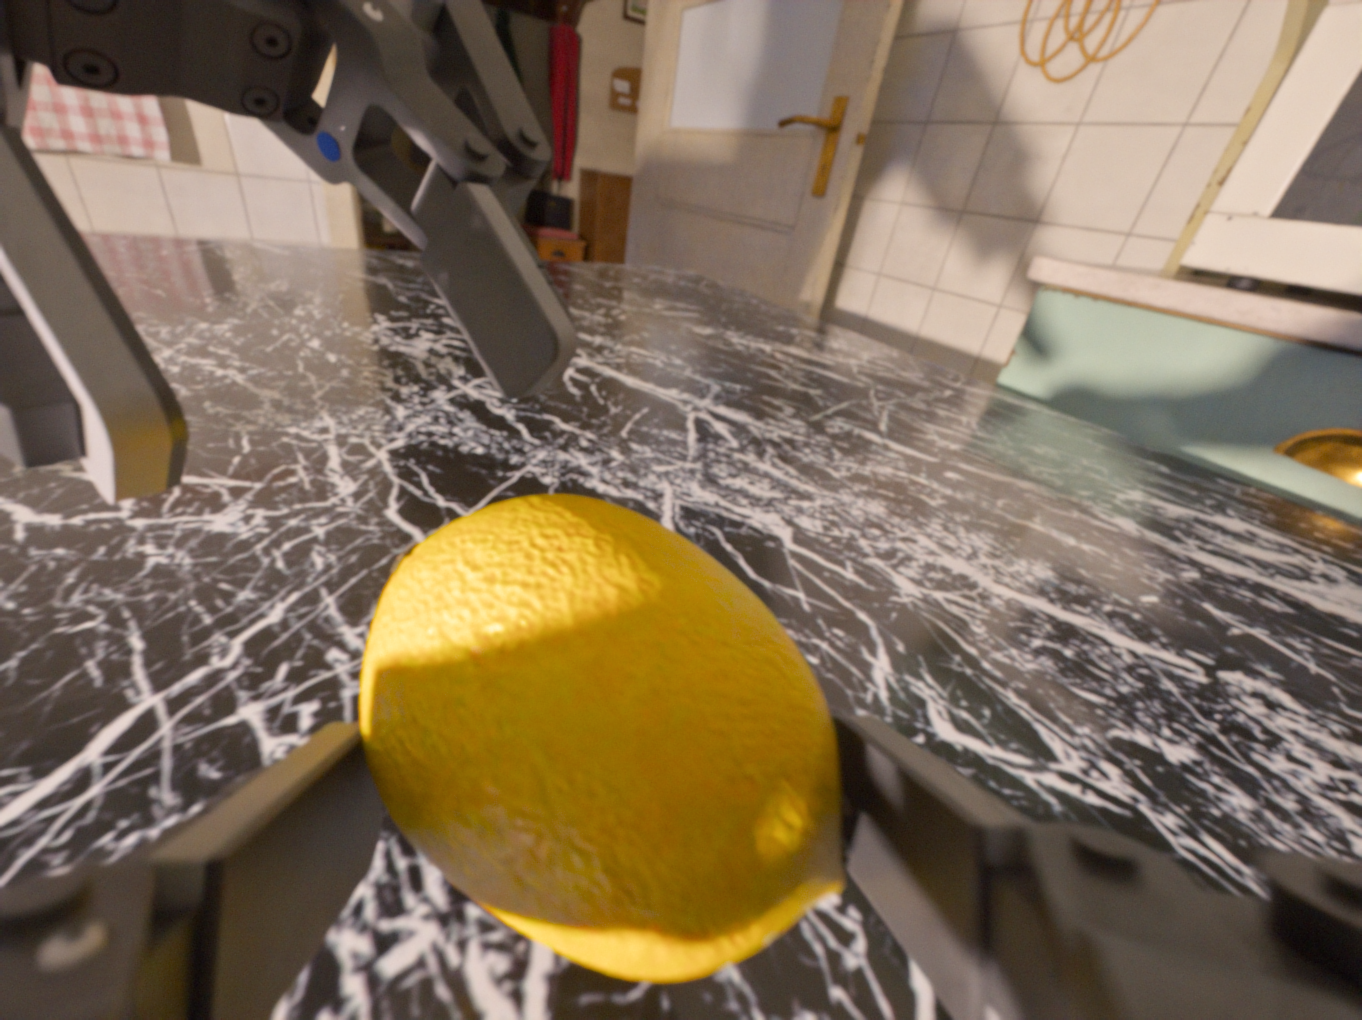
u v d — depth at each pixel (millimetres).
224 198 1336
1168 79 806
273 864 56
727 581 79
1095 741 198
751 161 1347
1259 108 661
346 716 168
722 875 60
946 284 1137
